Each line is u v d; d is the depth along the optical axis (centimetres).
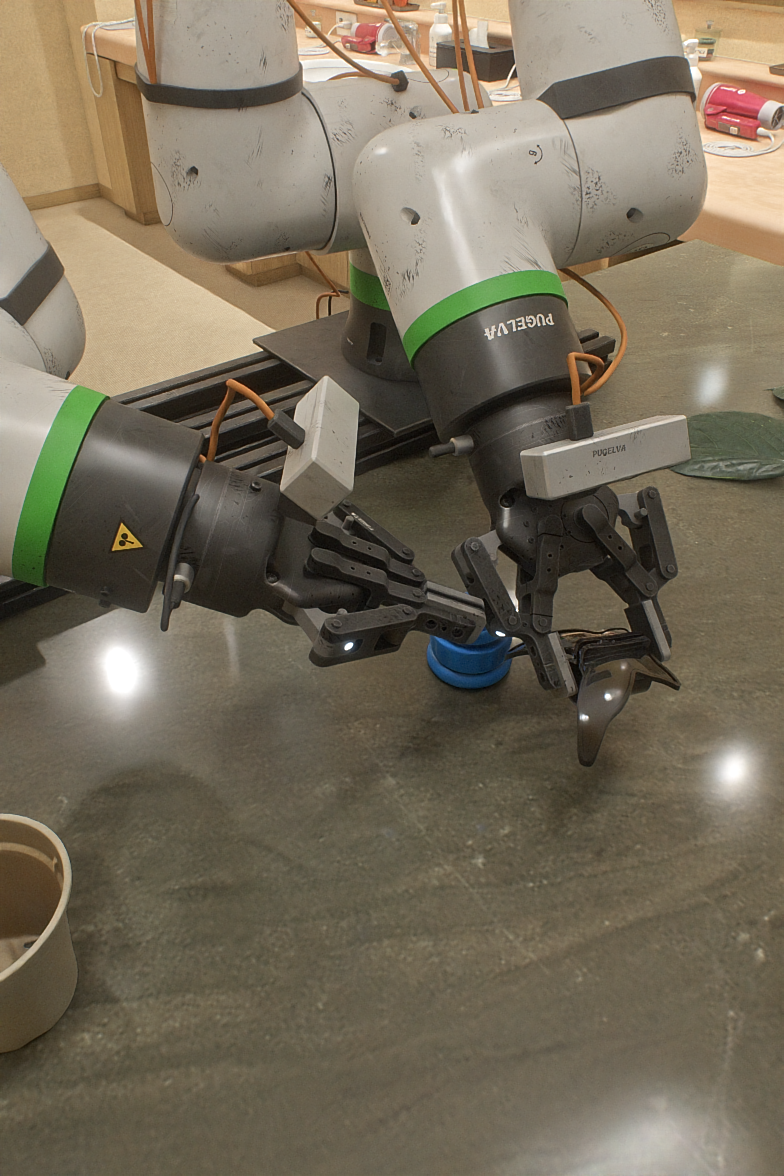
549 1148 39.6
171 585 40.8
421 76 75.9
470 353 50.8
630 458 46.4
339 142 71.2
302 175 71.1
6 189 48.9
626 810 53.5
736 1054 42.7
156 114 66.9
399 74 73.3
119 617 67.3
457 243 50.8
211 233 71.7
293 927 47.8
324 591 45.6
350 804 54.0
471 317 50.7
